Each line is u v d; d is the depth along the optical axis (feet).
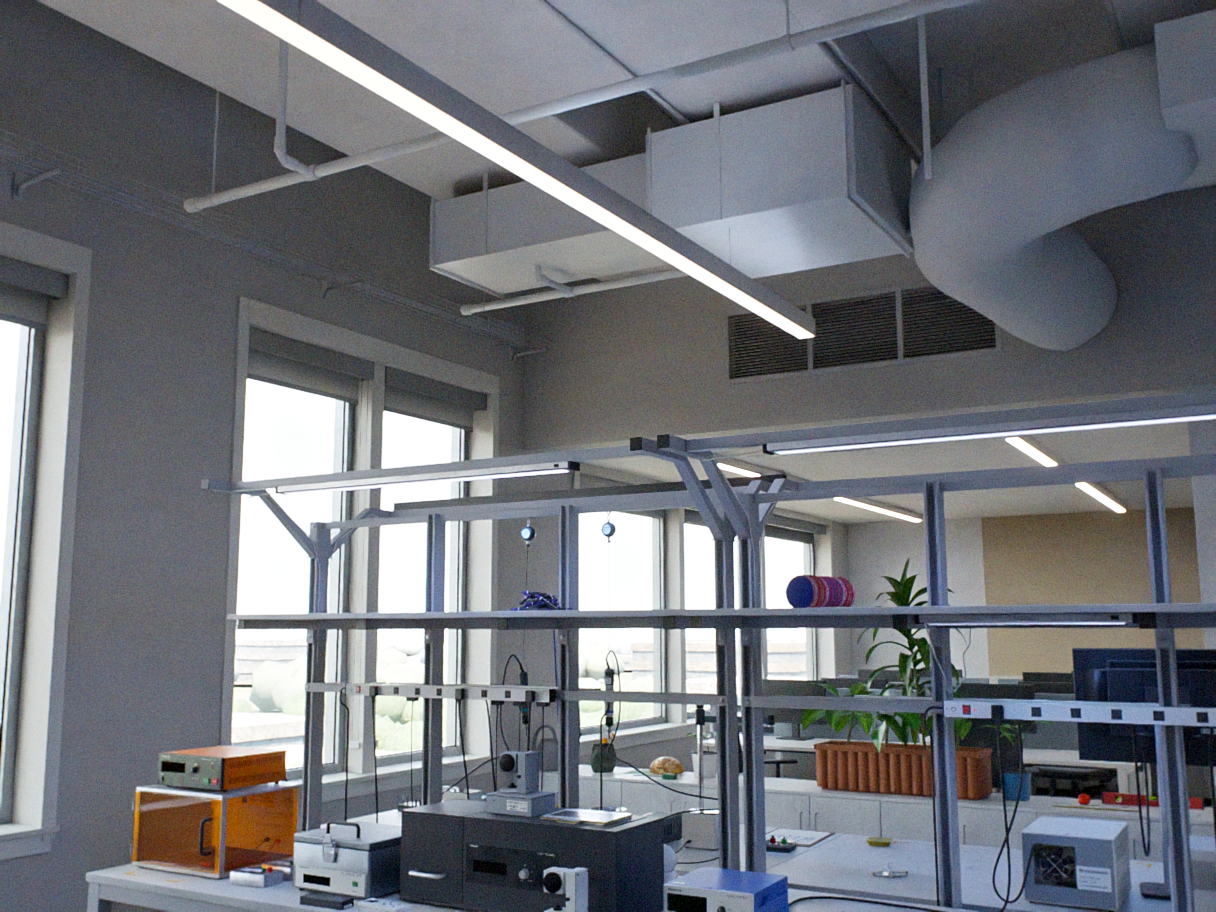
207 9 13.163
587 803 22.405
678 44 13.976
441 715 13.794
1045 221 14.124
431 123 10.280
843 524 41.949
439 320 22.440
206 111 17.830
